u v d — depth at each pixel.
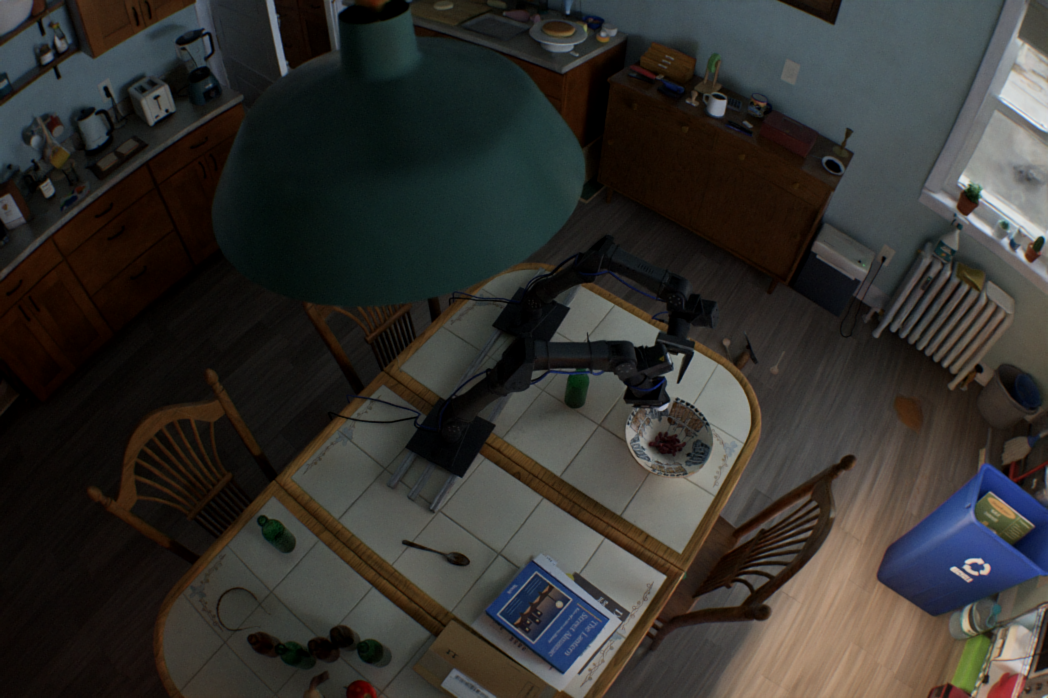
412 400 1.742
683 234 3.313
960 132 2.059
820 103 2.523
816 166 2.429
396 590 1.405
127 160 2.249
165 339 2.765
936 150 2.223
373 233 0.418
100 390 2.554
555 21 2.772
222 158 2.710
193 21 2.554
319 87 0.444
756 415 1.742
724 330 2.906
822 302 3.003
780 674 1.908
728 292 3.061
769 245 2.844
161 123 2.435
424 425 1.665
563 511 1.554
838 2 2.074
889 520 2.285
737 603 2.097
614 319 1.947
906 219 2.578
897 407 2.649
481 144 0.434
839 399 2.675
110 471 2.295
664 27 2.810
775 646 1.981
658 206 3.160
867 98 2.324
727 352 2.813
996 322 2.282
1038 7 1.386
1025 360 2.442
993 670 1.681
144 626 1.891
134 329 2.797
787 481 2.416
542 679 1.277
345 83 0.437
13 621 1.749
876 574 2.135
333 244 0.420
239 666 1.239
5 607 1.778
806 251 3.156
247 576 1.391
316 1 3.531
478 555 1.473
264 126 0.443
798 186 2.457
